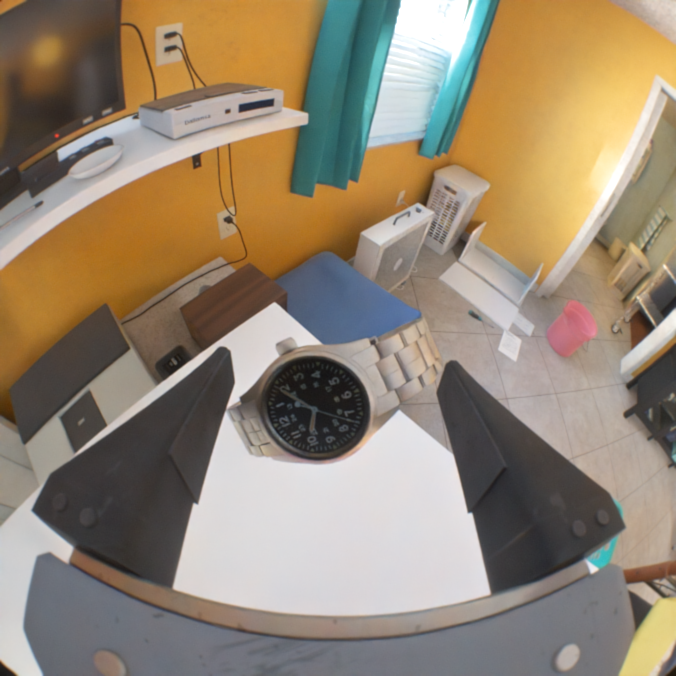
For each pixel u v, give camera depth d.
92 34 0.164
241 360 0.467
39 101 0.180
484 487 0.067
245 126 0.366
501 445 0.067
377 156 1.355
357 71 0.741
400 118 1.296
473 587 0.292
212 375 0.088
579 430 1.453
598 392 1.649
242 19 0.440
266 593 0.272
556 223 1.709
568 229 1.659
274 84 0.692
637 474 1.252
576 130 1.191
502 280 2.127
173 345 0.780
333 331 1.225
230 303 0.730
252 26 0.477
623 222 2.881
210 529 0.312
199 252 0.958
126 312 0.838
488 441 0.070
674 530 0.873
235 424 0.100
